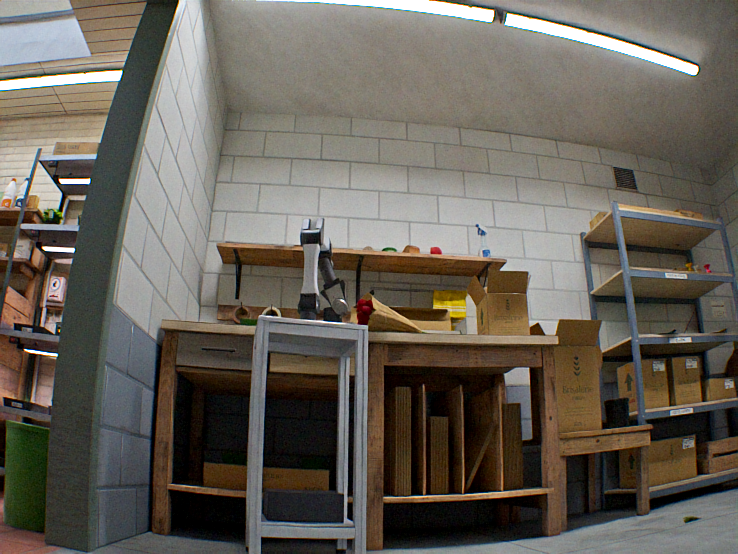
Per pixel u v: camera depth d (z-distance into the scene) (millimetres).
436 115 3503
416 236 3286
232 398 2818
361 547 1603
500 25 2695
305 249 2070
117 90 1798
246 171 3315
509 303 2474
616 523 2093
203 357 2127
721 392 2704
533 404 2587
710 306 3376
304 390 2470
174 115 2190
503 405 2357
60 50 2822
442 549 1939
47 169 2793
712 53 2611
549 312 3208
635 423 2972
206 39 2619
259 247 2865
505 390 2920
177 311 2466
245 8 2604
